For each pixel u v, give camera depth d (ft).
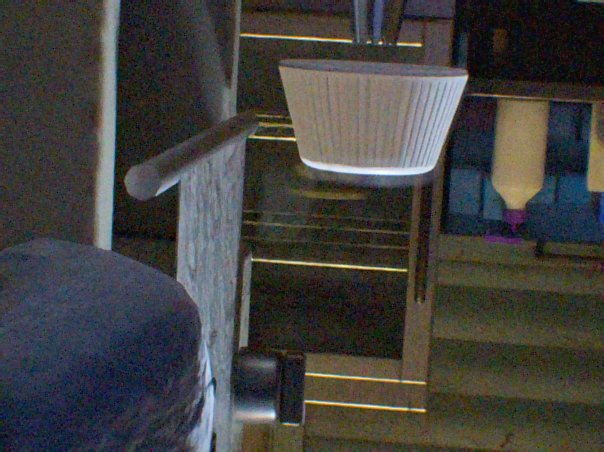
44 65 1.206
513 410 7.559
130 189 1.280
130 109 1.970
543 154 6.658
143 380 0.266
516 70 6.818
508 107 6.602
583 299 7.456
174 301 0.275
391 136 0.845
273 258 5.537
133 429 0.268
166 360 0.270
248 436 7.962
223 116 1.960
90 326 0.263
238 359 1.870
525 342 7.517
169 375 0.272
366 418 7.632
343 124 0.844
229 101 1.961
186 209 1.432
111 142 1.249
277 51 6.683
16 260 0.282
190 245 1.471
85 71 1.203
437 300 7.515
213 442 1.718
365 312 6.677
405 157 0.854
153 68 1.959
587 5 6.747
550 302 7.468
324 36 5.281
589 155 6.751
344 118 0.843
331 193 5.744
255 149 6.753
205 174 1.537
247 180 6.776
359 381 5.506
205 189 1.544
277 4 5.347
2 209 1.225
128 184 1.279
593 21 6.754
